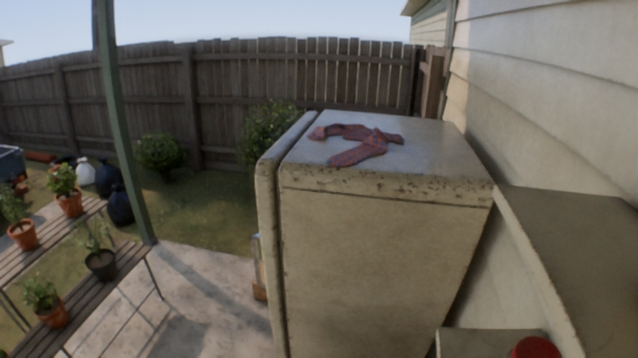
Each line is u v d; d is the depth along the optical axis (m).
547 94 0.595
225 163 3.920
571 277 0.206
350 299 0.979
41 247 1.270
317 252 0.907
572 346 0.153
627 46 0.322
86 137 4.153
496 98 0.944
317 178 0.796
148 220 2.455
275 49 3.194
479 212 0.760
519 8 0.703
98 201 1.747
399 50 2.992
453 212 0.773
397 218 0.809
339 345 1.121
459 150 0.948
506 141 0.824
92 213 1.619
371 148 0.915
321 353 1.171
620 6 0.326
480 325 0.776
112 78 1.842
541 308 0.514
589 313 0.169
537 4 0.597
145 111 3.808
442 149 0.948
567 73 0.515
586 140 0.441
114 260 1.524
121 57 3.501
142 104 3.767
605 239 0.249
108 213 2.685
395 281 0.911
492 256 0.816
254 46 3.212
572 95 0.495
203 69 3.421
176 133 3.876
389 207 0.798
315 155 0.862
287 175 0.807
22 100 4.161
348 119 1.211
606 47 0.373
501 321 0.673
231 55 3.249
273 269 0.973
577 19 0.453
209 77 3.455
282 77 3.326
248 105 3.539
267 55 3.192
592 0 0.399
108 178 3.142
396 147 0.945
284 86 3.370
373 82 3.191
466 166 0.832
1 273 1.036
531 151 0.668
